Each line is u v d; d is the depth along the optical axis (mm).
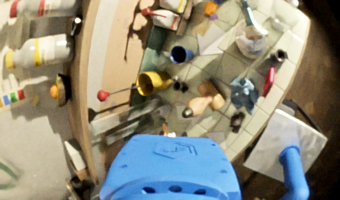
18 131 218
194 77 519
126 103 637
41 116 293
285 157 319
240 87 379
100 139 615
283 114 349
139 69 561
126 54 463
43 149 338
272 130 393
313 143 227
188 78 537
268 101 347
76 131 337
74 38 188
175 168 76
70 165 516
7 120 169
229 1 326
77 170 406
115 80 497
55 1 107
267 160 418
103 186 59
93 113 495
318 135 206
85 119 258
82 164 395
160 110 582
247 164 493
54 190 466
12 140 196
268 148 412
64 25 224
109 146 727
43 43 136
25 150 256
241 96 399
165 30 477
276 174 379
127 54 467
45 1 92
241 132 440
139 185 51
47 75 260
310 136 245
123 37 405
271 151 402
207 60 464
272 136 395
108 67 434
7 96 155
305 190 103
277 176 374
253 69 360
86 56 185
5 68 124
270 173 405
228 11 346
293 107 630
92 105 469
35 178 320
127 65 501
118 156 93
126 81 550
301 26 166
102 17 298
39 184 349
